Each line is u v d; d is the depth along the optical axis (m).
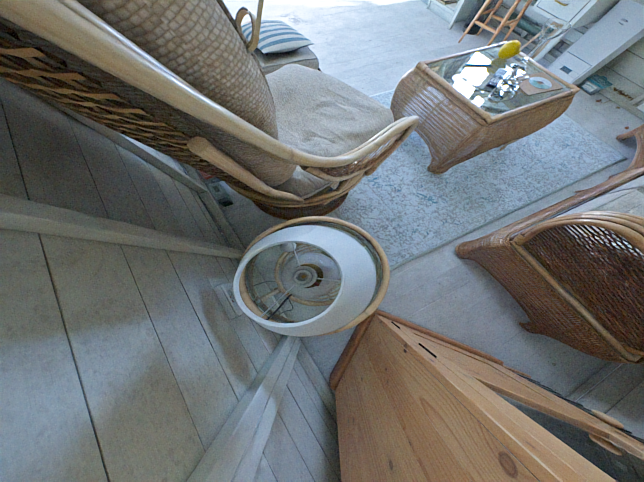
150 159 0.704
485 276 0.972
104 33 0.106
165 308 0.381
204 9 0.139
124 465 0.209
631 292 0.524
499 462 0.206
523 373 0.808
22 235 0.257
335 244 0.223
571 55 1.421
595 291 0.629
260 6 0.156
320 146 0.601
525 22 1.624
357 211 1.051
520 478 0.187
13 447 0.163
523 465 0.191
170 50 0.143
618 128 1.421
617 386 0.768
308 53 0.926
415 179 1.148
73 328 0.243
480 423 0.243
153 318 0.346
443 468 0.249
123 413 0.234
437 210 1.083
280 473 0.373
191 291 0.477
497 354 0.852
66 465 0.179
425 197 1.108
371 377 0.533
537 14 1.560
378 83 1.441
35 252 0.258
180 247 0.515
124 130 0.236
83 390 0.219
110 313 0.290
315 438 0.543
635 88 1.440
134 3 0.118
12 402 0.175
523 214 1.114
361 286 0.231
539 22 1.575
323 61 1.493
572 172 1.239
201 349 0.394
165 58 0.146
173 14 0.130
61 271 0.270
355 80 1.437
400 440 0.331
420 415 0.326
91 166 0.448
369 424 0.426
